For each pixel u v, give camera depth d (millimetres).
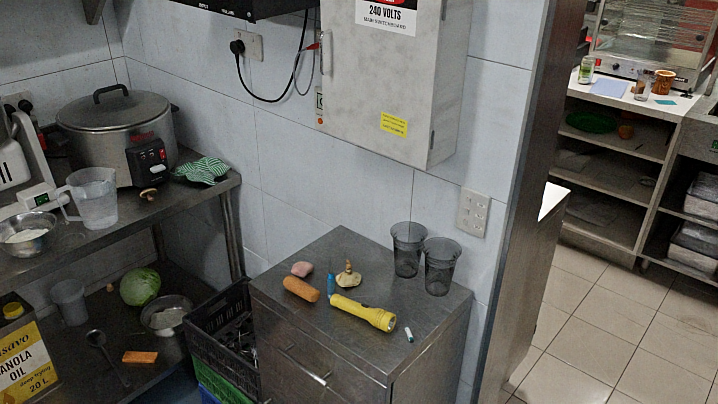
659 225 2954
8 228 1467
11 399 1744
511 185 1164
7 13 1722
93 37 1952
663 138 2723
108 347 2035
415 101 1093
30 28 1787
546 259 1860
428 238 1391
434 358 1306
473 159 1203
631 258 2845
